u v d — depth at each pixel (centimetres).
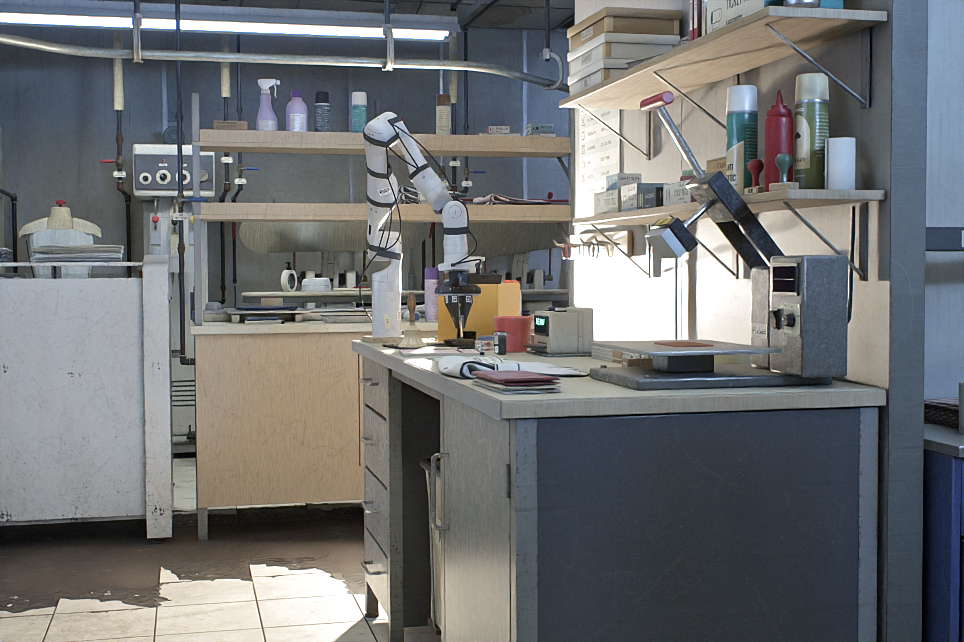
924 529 232.4
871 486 228.5
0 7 600.0
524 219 535.0
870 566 229.2
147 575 453.4
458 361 266.9
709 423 220.6
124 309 498.6
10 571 458.9
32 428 492.3
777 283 234.0
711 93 301.9
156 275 497.1
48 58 777.4
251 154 808.9
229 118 804.7
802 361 226.2
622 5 361.8
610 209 331.2
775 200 227.2
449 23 658.2
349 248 764.8
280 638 373.3
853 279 239.0
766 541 224.1
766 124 241.2
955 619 225.1
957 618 225.2
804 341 225.9
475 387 233.8
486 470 233.3
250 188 809.7
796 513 225.3
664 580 219.8
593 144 387.9
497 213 532.1
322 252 777.4
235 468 510.7
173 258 712.8
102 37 784.4
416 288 838.1
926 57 226.0
